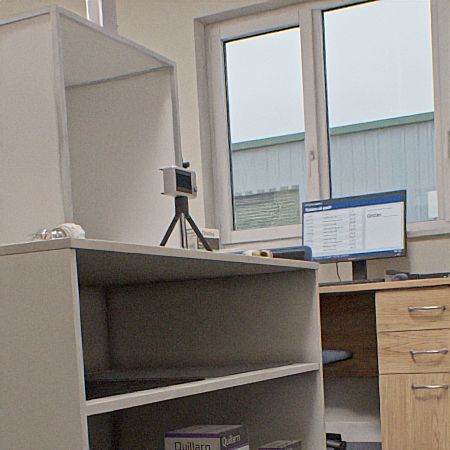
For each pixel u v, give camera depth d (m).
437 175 4.203
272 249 3.629
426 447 3.556
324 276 4.379
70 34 2.034
